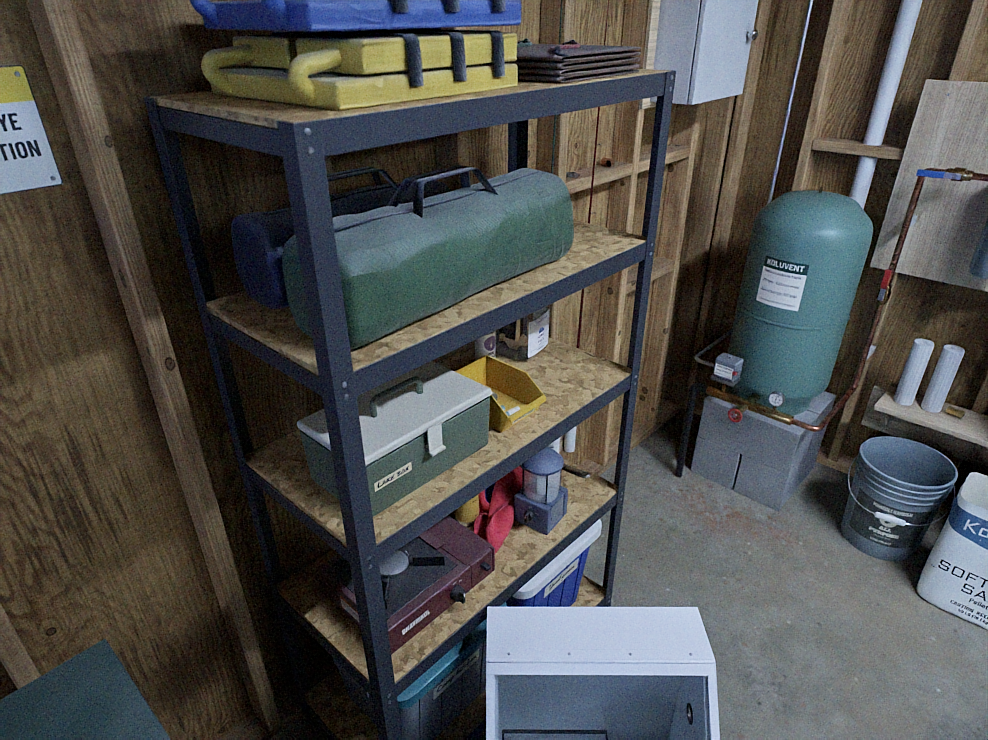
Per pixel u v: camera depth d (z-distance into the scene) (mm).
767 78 2517
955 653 2029
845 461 2823
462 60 979
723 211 2745
